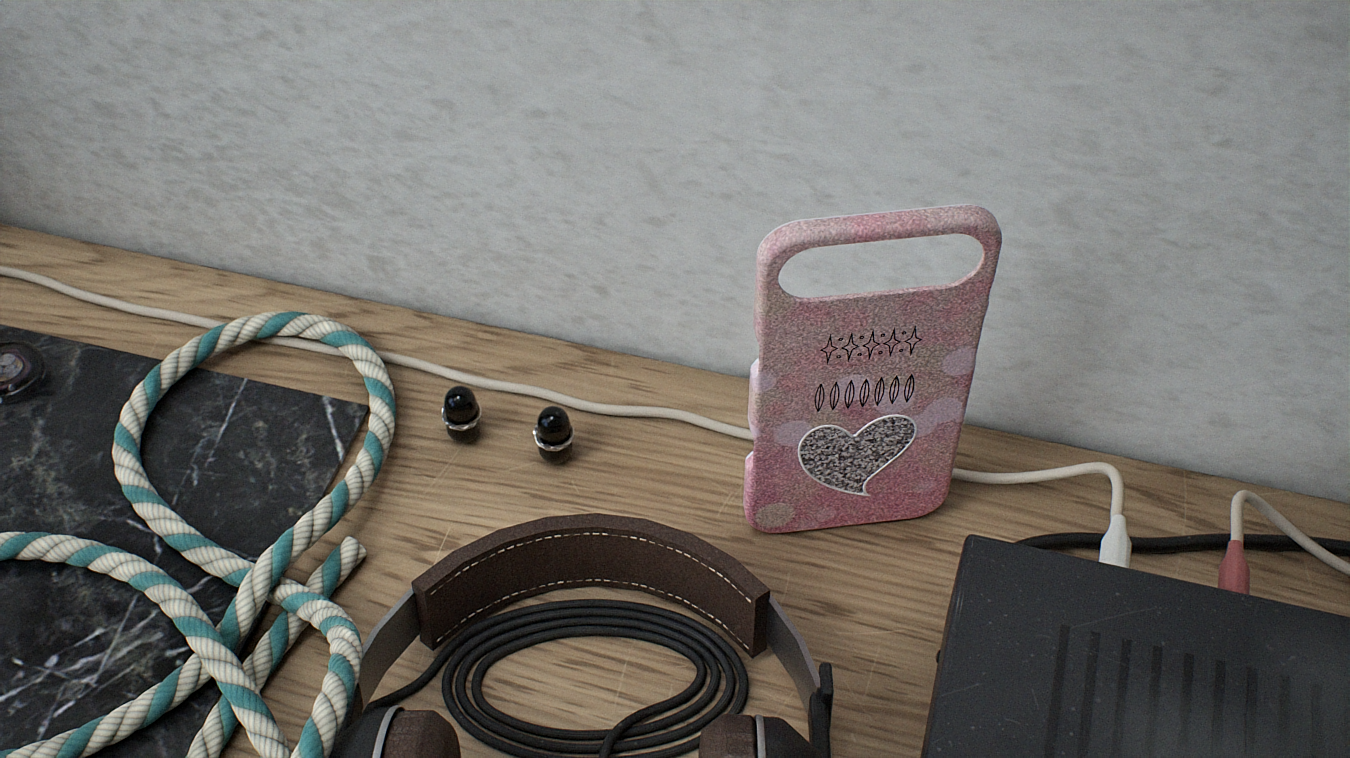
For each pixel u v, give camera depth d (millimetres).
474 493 625
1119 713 490
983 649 506
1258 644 506
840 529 611
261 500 619
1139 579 523
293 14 594
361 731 480
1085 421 636
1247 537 599
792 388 543
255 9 598
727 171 591
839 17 525
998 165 552
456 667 571
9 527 612
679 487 625
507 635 577
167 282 705
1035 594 520
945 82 533
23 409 652
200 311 693
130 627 581
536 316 684
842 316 518
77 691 563
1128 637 508
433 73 596
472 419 630
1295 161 517
